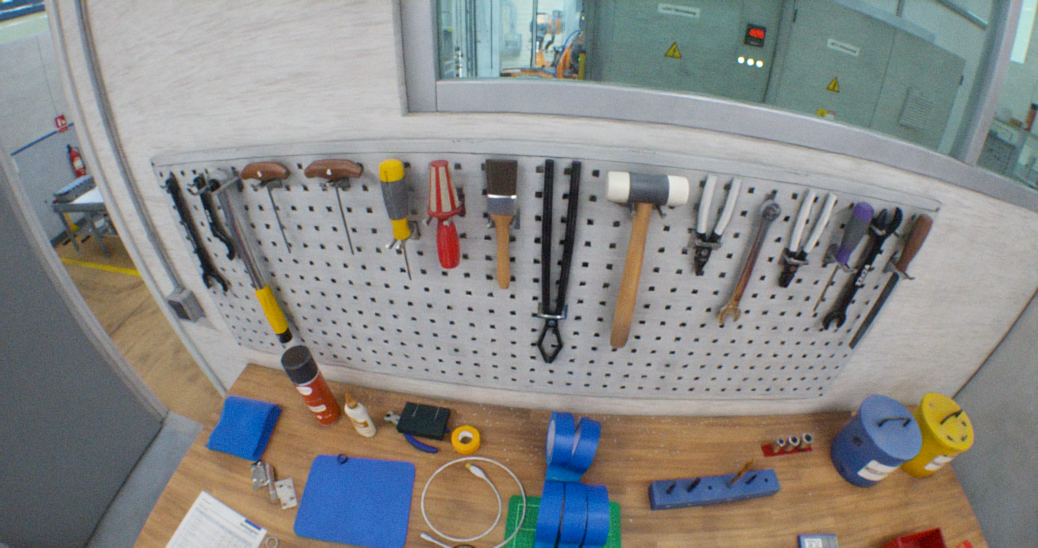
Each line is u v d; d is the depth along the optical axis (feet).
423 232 1.911
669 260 1.878
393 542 1.914
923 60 3.963
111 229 8.786
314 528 1.906
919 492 1.904
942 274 1.780
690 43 4.904
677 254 1.853
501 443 2.564
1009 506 1.501
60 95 8.751
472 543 1.968
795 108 4.928
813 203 1.599
